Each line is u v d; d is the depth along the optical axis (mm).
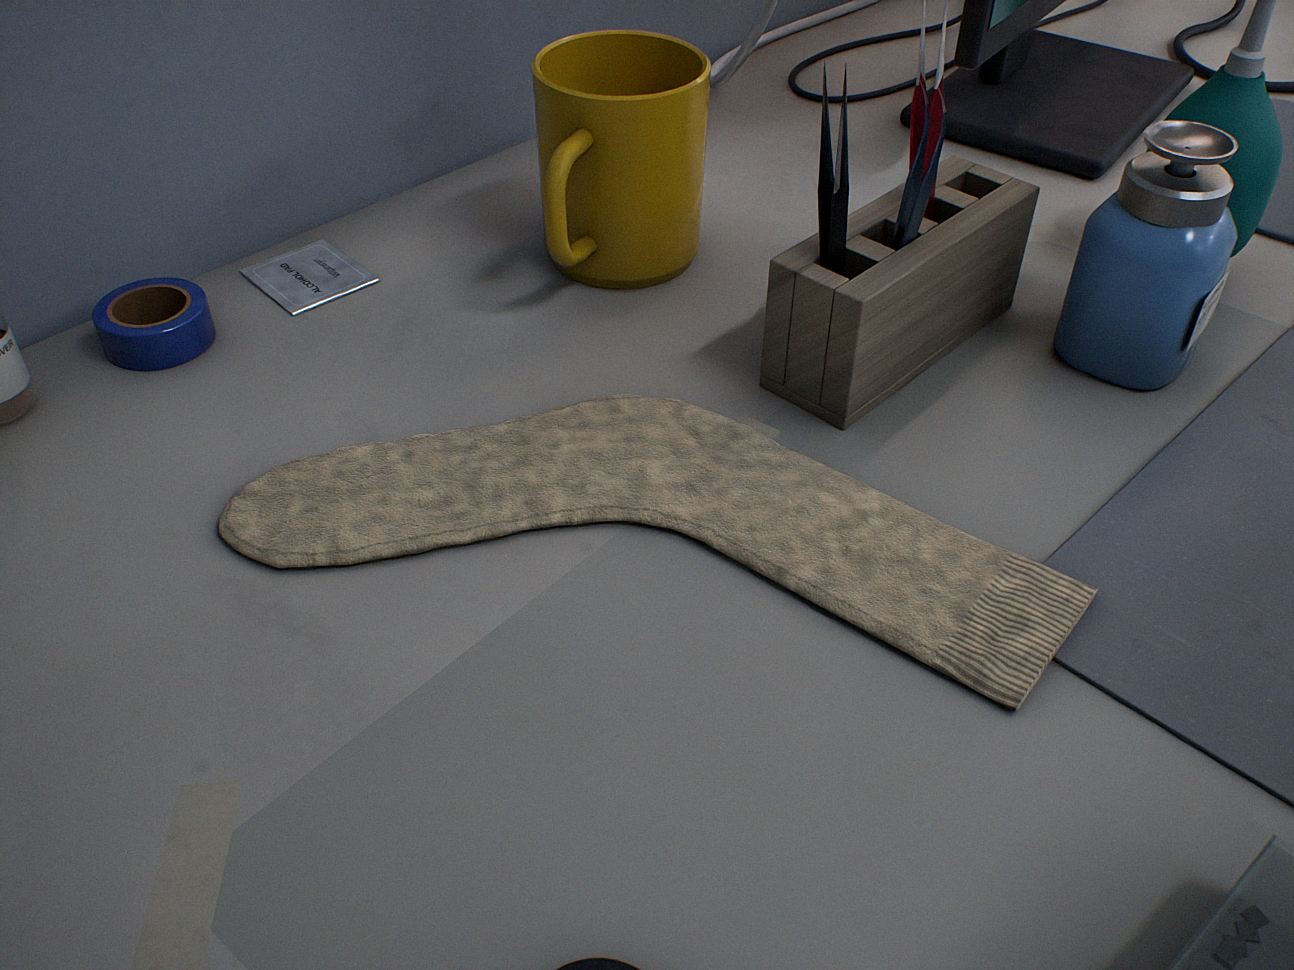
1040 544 421
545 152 519
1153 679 372
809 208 608
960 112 672
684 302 539
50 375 491
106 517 426
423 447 449
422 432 465
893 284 441
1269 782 343
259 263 558
